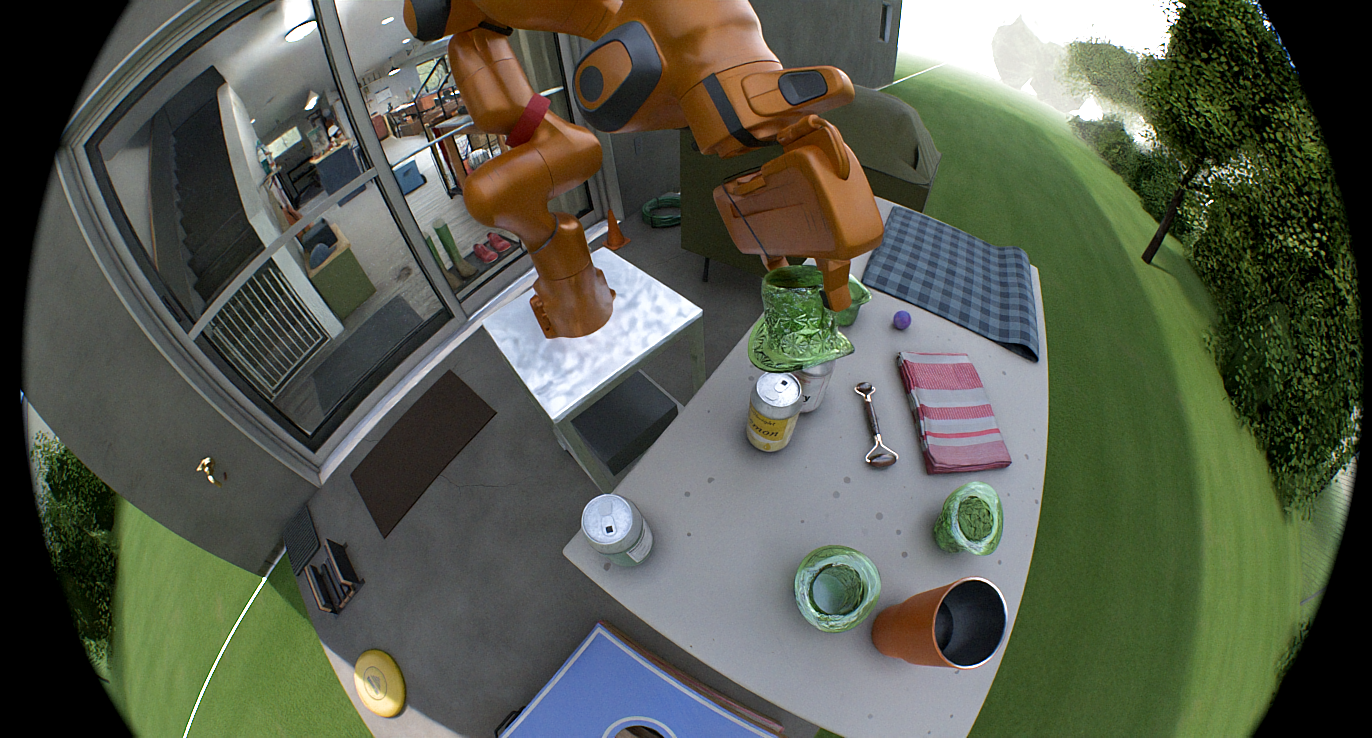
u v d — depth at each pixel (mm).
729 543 453
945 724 259
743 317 1752
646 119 283
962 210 2603
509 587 1038
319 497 1196
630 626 970
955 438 506
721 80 214
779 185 237
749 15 200
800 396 452
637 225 2339
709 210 1504
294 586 949
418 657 838
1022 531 401
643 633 955
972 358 613
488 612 977
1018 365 593
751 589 413
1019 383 567
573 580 1062
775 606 397
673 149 2450
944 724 260
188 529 520
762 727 675
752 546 449
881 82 6204
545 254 616
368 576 1002
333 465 1311
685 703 713
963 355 600
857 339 657
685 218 1604
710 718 683
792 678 338
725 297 1846
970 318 671
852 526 452
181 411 523
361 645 817
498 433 1421
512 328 795
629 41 217
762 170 248
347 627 849
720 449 539
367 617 895
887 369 610
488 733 705
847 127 1036
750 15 201
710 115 232
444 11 279
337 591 904
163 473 423
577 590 1041
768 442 497
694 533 464
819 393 520
